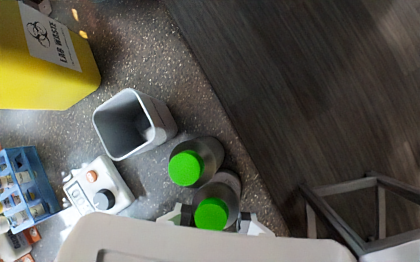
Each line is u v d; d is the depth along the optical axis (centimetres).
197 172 19.3
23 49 18.0
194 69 30.5
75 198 31.3
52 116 33.8
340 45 110.8
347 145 112.8
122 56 31.7
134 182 32.3
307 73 113.9
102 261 12.7
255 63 117.0
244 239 16.6
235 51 118.0
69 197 31.6
